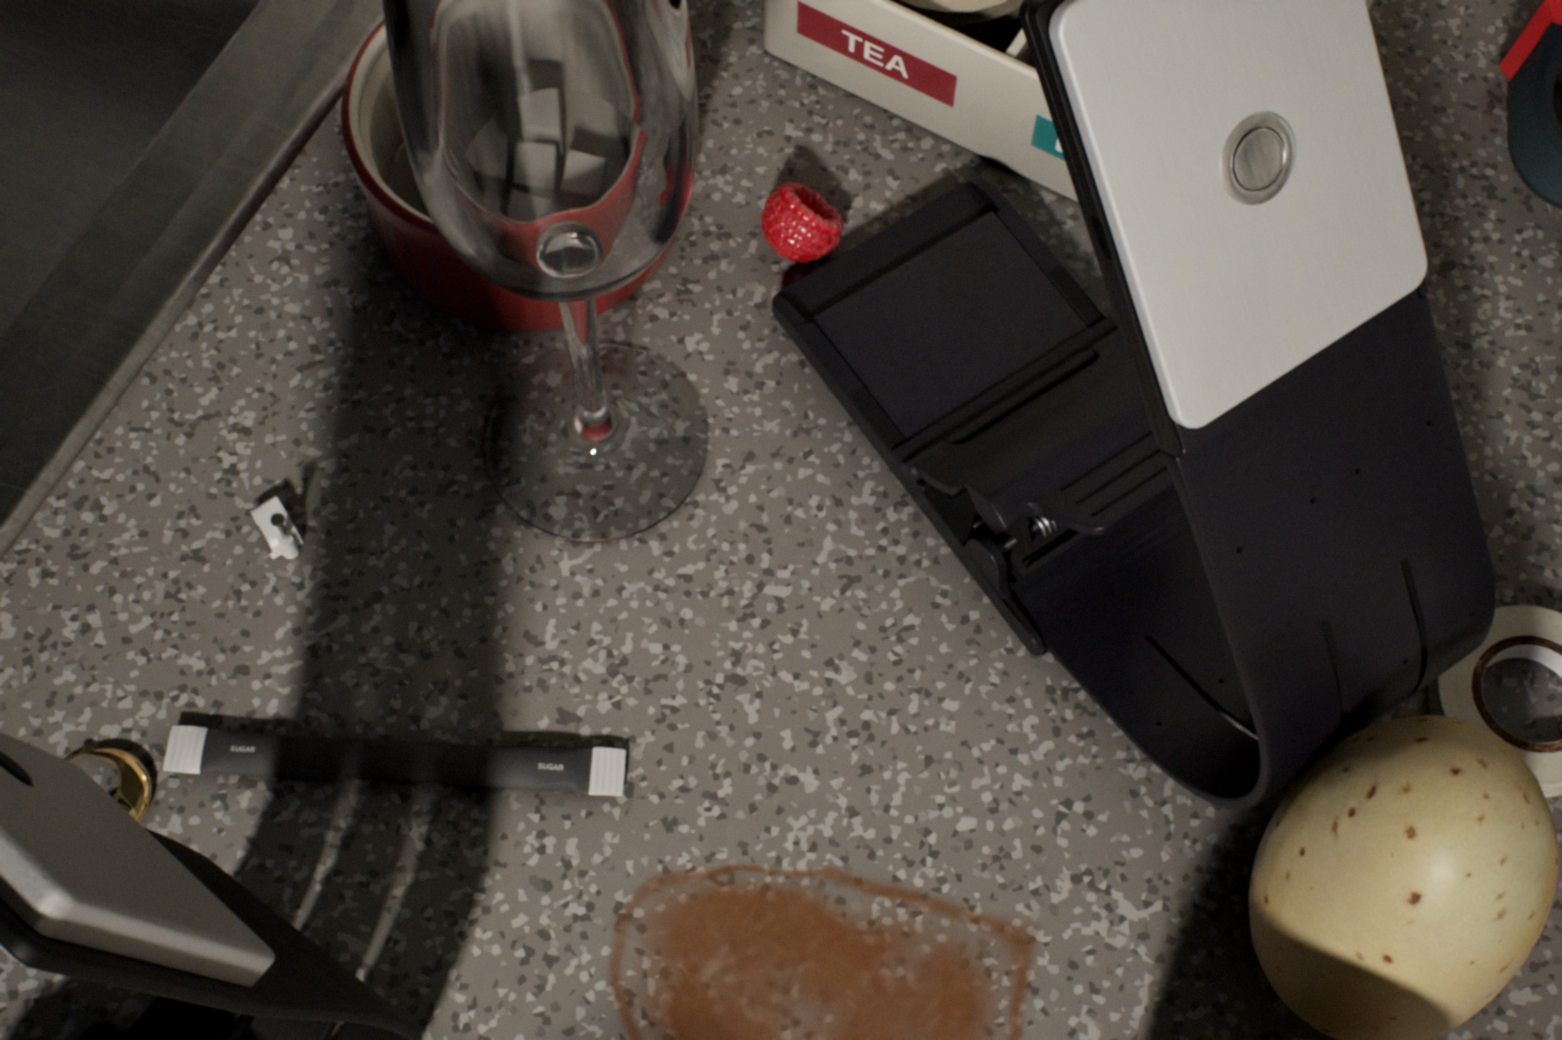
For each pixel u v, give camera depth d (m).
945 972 0.503
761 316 0.583
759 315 0.583
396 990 0.501
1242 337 0.408
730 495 0.559
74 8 0.842
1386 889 0.423
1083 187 0.388
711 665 0.538
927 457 0.541
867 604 0.545
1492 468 0.562
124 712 0.532
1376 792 0.428
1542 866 0.425
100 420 0.567
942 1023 0.498
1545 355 0.577
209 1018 0.487
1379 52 0.622
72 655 0.538
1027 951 0.505
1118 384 0.536
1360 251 0.414
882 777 0.525
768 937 0.506
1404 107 0.614
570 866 0.515
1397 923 0.423
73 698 0.533
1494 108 0.613
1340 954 0.438
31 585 0.547
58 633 0.541
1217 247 0.398
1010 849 0.517
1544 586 0.547
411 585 0.547
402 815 0.520
